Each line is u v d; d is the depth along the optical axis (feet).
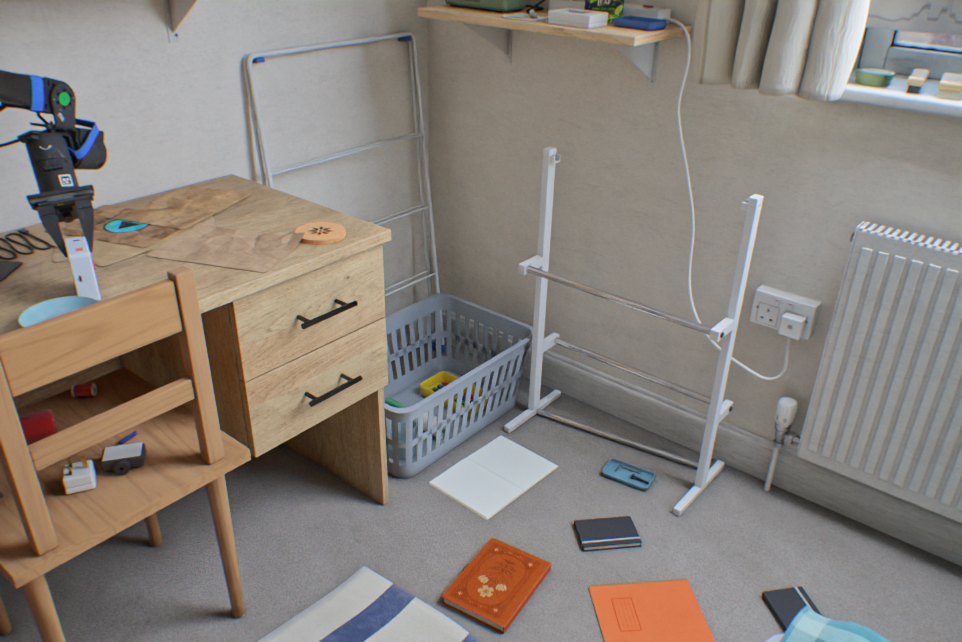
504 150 7.532
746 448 6.945
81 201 4.365
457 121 7.775
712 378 6.966
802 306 6.069
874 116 5.391
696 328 5.914
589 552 6.130
